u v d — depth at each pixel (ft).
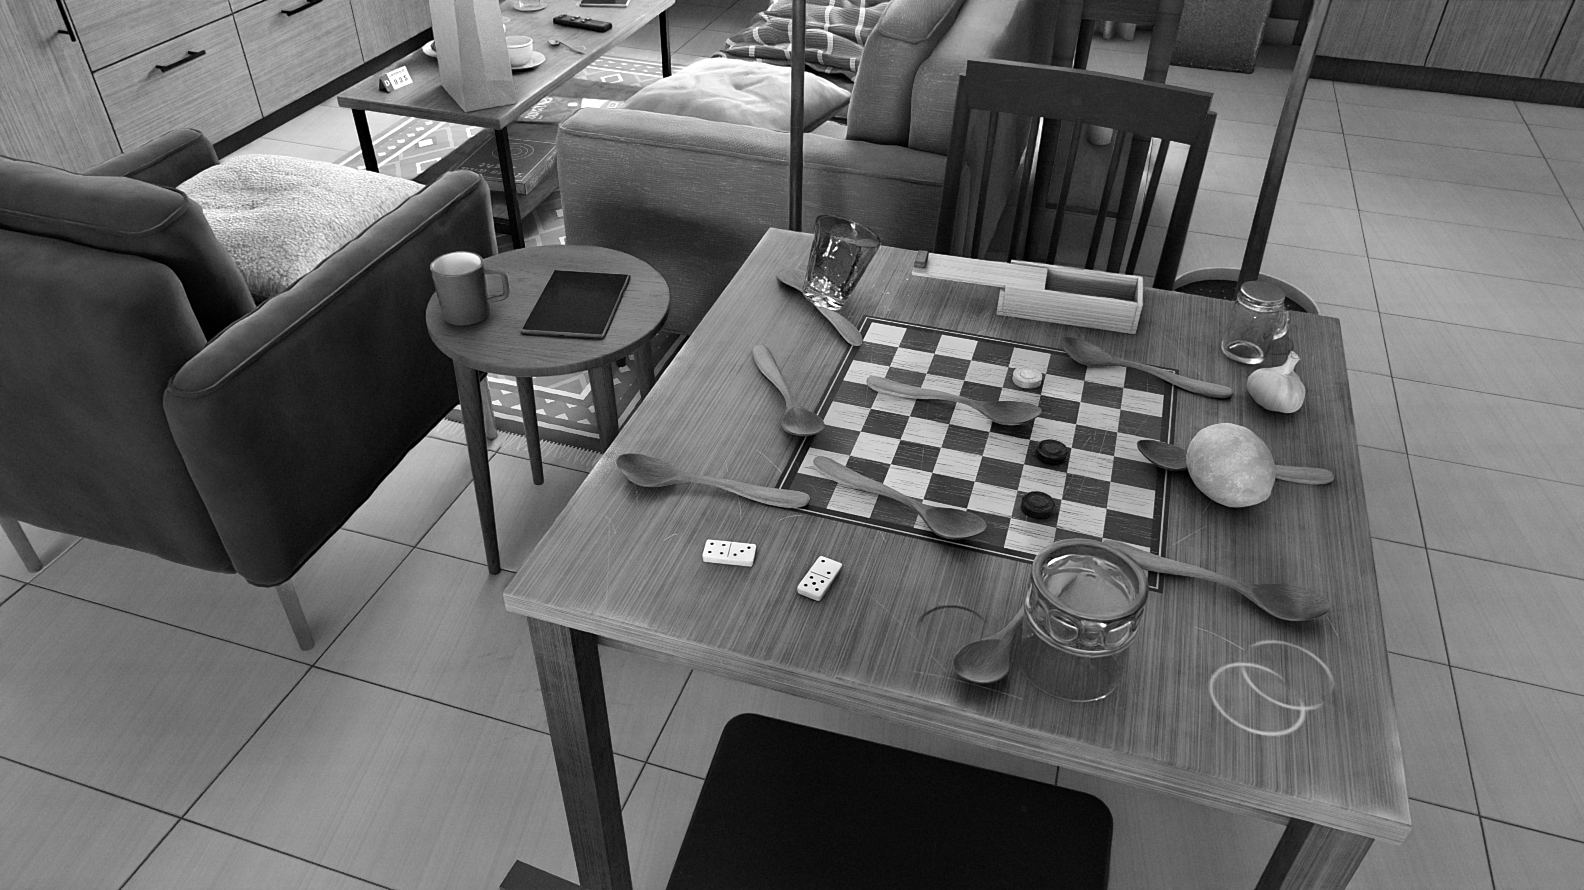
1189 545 3.424
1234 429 3.505
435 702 5.936
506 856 5.217
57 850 5.220
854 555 3.375
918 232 6.783
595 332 5.663
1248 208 10.783
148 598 6.517
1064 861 3.590
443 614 6.441
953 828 3.682
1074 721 2.887
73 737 5.730
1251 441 3.462
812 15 10.422
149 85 10.225
